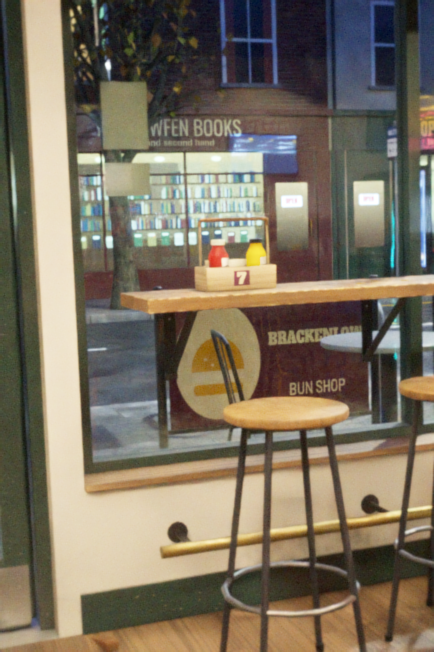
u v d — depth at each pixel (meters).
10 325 2.872
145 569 2.977
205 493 3.023
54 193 2.780
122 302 2.854
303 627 2.917
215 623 2.969
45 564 2.944
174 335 2.935
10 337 2.875
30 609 2.967
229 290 2.798
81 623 2.922
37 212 2.769
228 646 2.803
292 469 3.120
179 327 4.797
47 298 2.800
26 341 2.865
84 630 2.912
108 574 2.937
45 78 2.743
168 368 2.917
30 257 2.847
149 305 2.576
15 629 2.966
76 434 2.865
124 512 2.937
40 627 2.962
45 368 2.816
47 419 2.833
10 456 2.906
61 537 2.877
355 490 3.207
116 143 2.995
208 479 3.023
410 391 2.690
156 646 2.820
